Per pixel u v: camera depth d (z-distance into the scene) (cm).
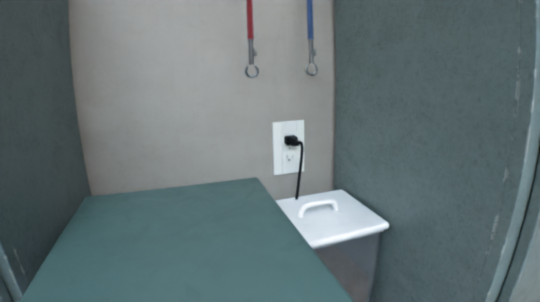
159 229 32.7
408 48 39.7
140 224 33.7
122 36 49.7
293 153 64.1
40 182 32.6
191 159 58.8
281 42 58.5
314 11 58.9
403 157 43.8
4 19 24.5
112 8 47.9
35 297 19.9
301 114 63.4
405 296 44.4
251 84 58.8
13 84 27.2
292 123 62.7
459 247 33.6
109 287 22.5
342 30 56.4
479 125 29.9
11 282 23.0
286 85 60.9
